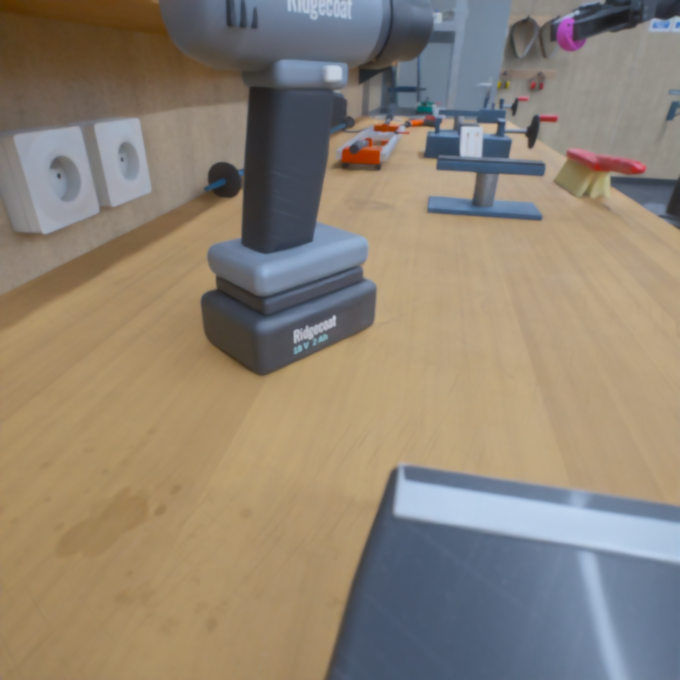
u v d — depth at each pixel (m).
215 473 0.229
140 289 0.419
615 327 0.375
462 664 0.072
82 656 0.157
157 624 0.166
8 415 0.264
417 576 0.083
